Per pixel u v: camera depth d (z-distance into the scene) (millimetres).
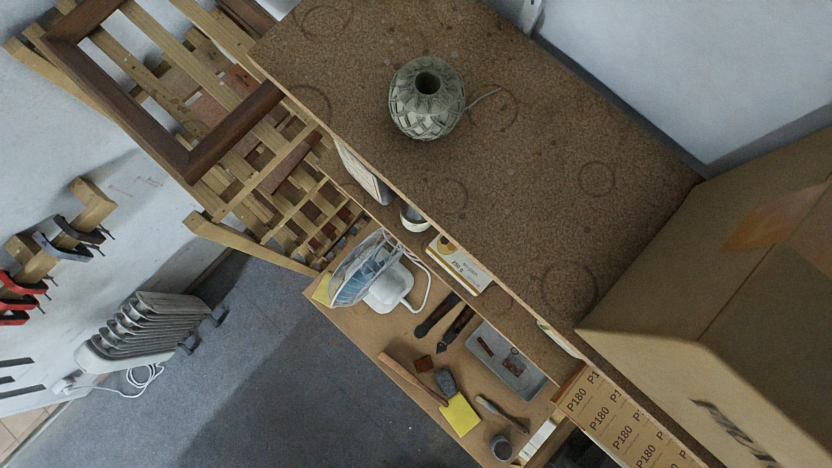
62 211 1240
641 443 675
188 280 2174
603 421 680
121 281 1720
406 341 1391
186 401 2189
